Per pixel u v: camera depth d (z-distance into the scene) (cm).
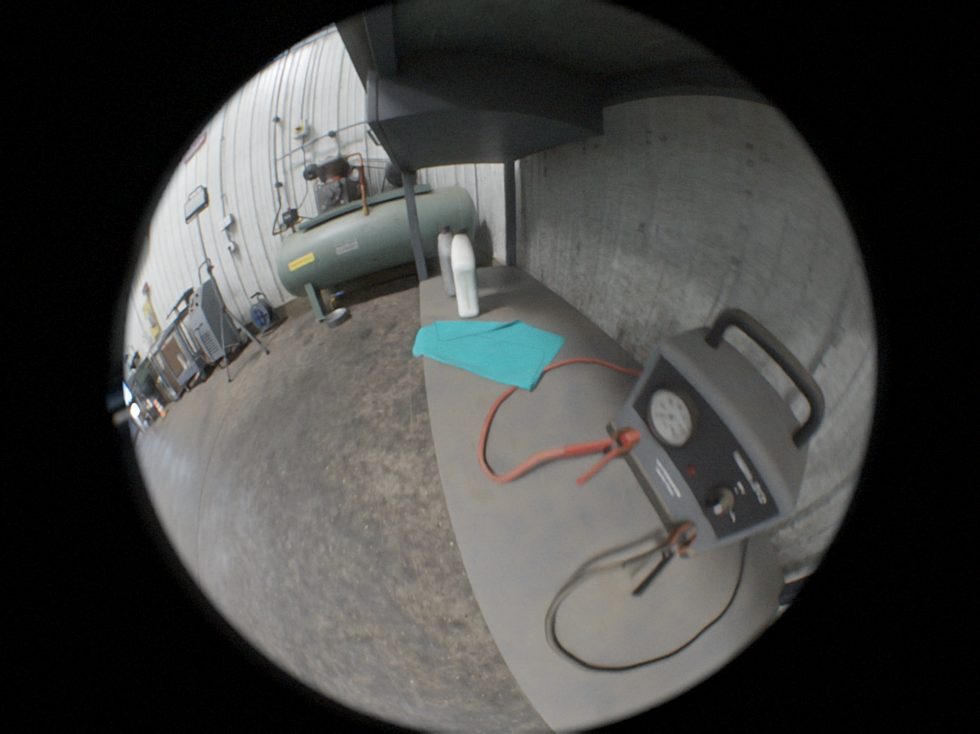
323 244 87.2
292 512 32.0
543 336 51.9
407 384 71.4
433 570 29.8
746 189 9.9
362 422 58.8
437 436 32.5
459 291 54.1
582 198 48.4
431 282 85.4
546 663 6.6
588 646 7.8
